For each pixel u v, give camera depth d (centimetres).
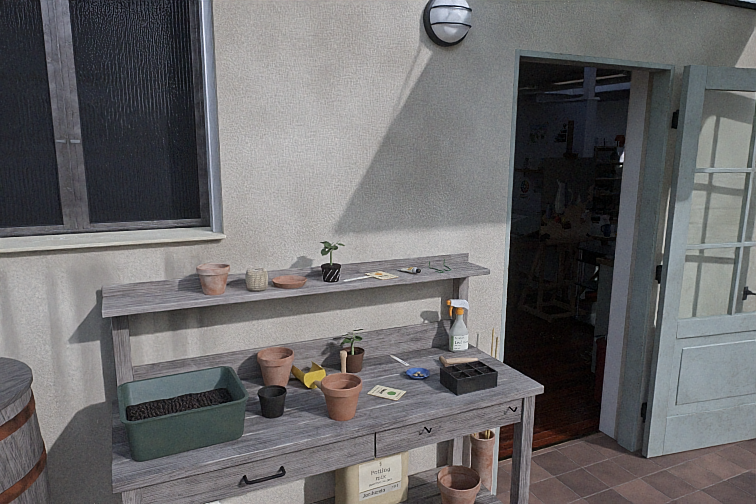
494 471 272.2
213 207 196.4
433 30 212.4
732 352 311.0
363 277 206.5
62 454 185.4
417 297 234.8
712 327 302.4
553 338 500.6
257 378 204.8
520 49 234.8
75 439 186.3
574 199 546.1
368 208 217.6
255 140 194.2
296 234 206.8
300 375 196.1
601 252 511.0
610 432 331.7
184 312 194.3
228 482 157.3
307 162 203.7
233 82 187.6
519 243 583.3
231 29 184.3
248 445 159.2
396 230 224.7
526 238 689.4
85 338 182.1
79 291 178.8
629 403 314.0
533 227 602.3
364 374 209.0
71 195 192.9
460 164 232.2
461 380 191.4
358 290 222.2
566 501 271.1
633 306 306.4
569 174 537.6
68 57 186.0
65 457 186.0
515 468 208.2
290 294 189.4
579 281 539.3
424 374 208.2
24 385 142.5
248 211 197.6
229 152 191.1
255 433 165.9
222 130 188.9
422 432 184.1
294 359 210.9
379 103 211.7
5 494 134.4
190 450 156.4
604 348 366.0
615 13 253.4
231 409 158.3
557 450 316.7
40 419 180.6
